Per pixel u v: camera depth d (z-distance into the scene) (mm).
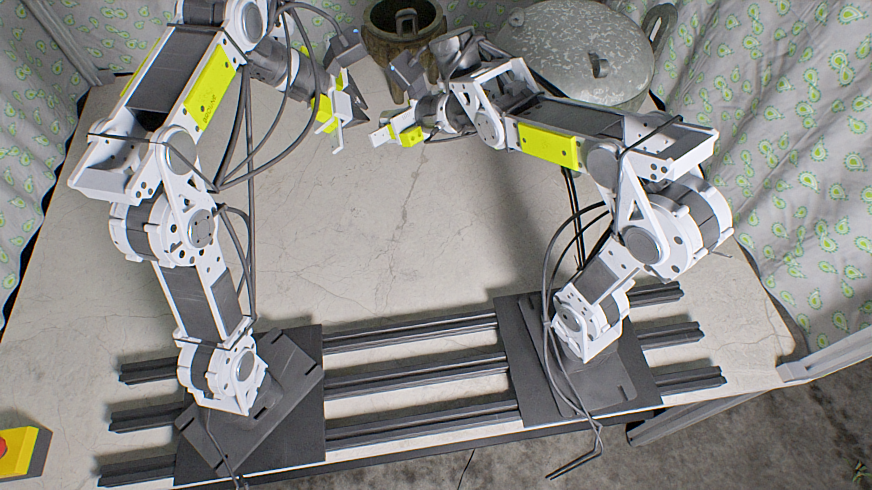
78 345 839
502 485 1390
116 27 1131
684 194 421
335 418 761
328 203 994
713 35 908
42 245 956
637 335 791
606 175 430
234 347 589
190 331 585
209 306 546
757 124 826
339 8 1191
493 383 785
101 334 849
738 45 854
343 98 674
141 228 445
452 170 1034
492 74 571
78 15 1102
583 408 698
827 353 714
